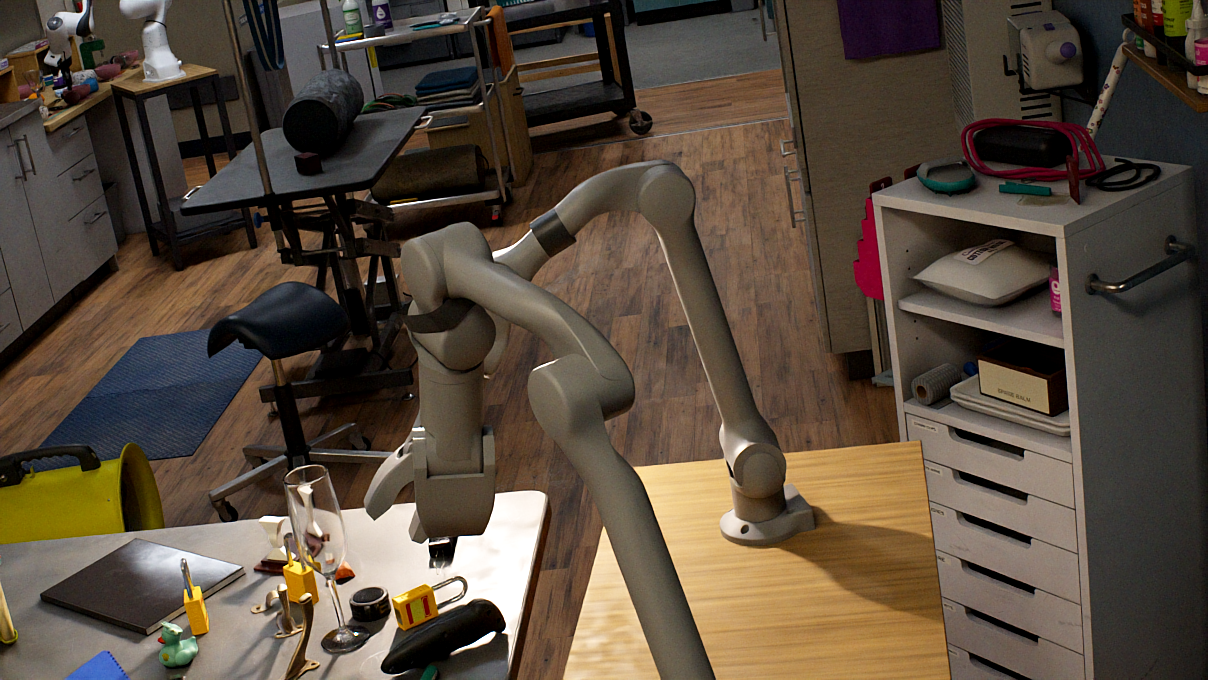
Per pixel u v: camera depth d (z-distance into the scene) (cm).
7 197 619.8
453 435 161.1
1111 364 245.7
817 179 440.1
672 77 913.7
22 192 633.1
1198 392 260.0
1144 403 252.0
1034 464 254.1
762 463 192.3
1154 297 249.4
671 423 451.9
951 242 277.5
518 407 483.7
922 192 263.0
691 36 1028.2
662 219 185.9
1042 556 258.5
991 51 367.9
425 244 152.0
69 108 692.3
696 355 498.0
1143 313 248.4
